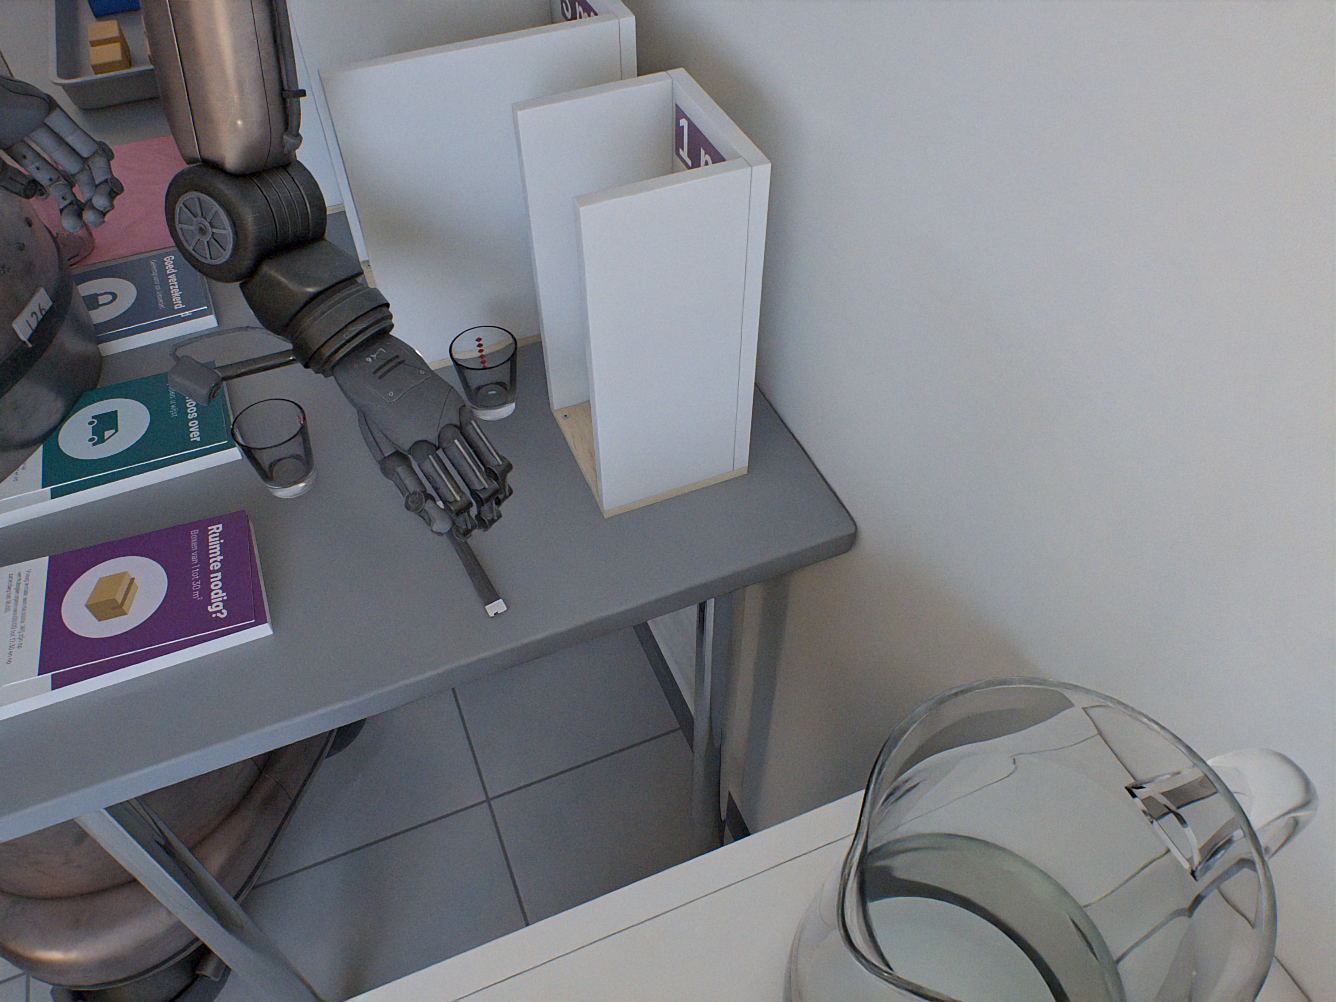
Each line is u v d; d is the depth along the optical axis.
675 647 1.384
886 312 0.588
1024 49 0.420
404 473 0.602
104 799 0.597
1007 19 0.424
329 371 0.615
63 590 0.666
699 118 0.598
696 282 0.593
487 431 0.776
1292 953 0.430
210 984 1.161
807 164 0.625
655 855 1.350
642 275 0.574
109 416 0.776
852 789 0.885
